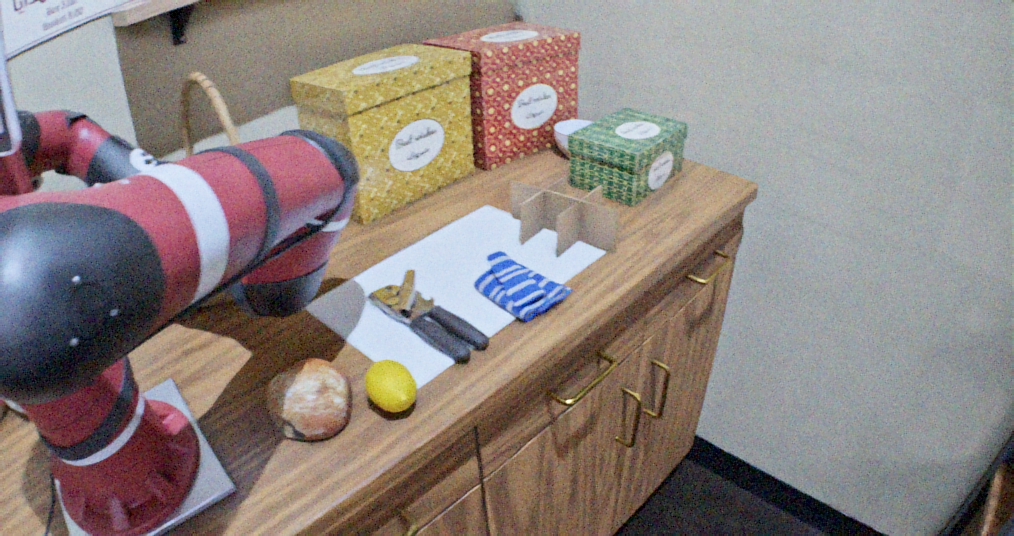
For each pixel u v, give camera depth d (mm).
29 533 445
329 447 606
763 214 1197
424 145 1033
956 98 788
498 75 1076
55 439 420
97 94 746
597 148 1018
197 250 356
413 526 637
